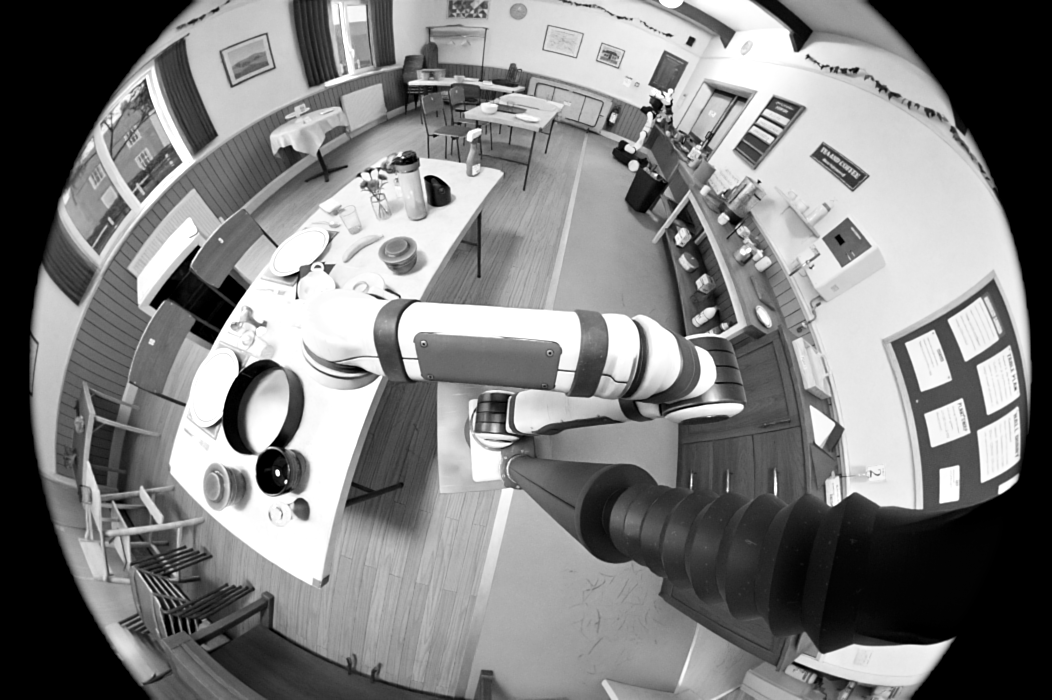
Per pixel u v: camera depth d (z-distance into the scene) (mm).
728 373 138
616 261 2000
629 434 1405
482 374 125
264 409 430
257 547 306
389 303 117
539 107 1823
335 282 607
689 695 668
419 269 680
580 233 2055
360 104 1981
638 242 2224
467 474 596
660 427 1466
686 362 123
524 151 2663
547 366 121
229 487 287
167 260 346
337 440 463
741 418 989
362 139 2306
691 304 1660
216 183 889
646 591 1048
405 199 666
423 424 1196
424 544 974
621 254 2062
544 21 1841
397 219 751
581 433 1350
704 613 707
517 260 1752
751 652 387
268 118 1001
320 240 633
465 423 602
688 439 1330
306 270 528
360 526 931
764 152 1148
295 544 346
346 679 478
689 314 1606
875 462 430
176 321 414
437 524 1026
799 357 754
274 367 472
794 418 693
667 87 2525
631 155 3163
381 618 763
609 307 1756
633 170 3134
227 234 548
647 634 931
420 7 1304
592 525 95
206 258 484
